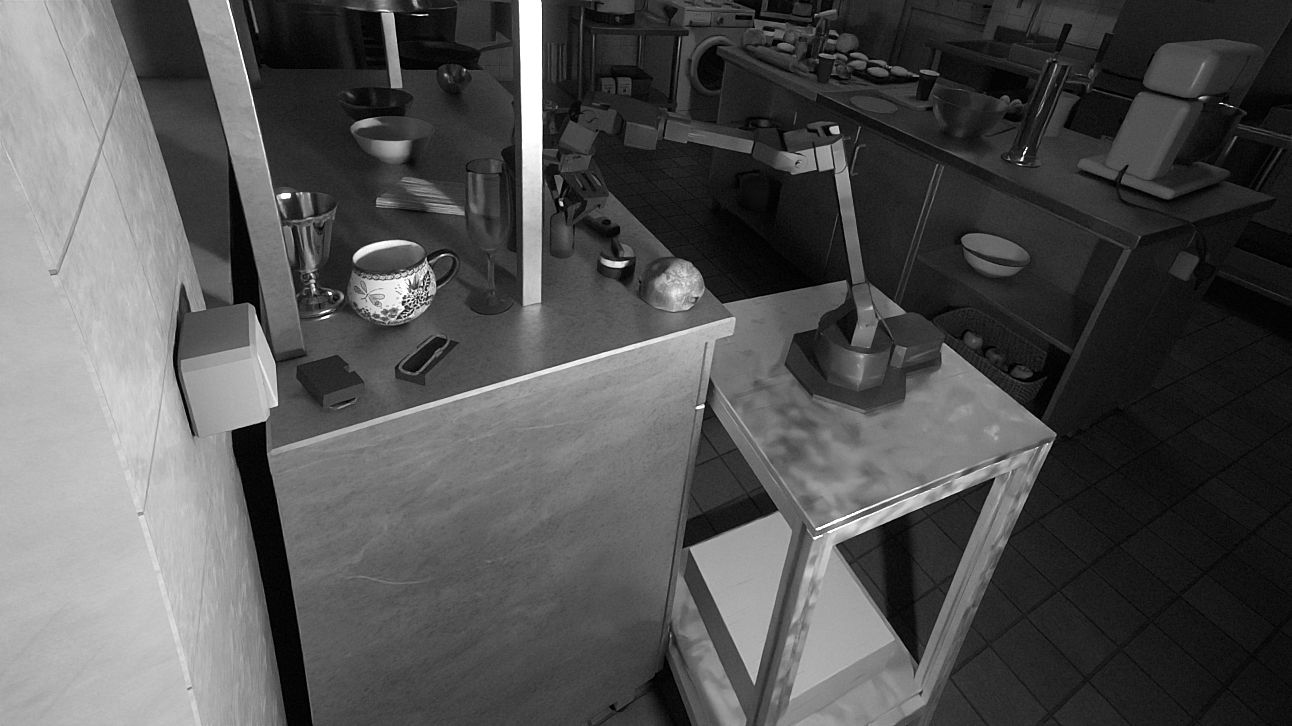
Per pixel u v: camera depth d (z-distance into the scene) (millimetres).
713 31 4583
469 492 852
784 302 1279
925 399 1078
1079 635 1685
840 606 1374
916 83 2977
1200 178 2037
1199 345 2997
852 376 1048
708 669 1331
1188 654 1699
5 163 278
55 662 383
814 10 4485
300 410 720
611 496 1019
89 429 336
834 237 2660
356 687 899
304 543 752
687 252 3097
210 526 534
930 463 953
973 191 2361
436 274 974
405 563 847
